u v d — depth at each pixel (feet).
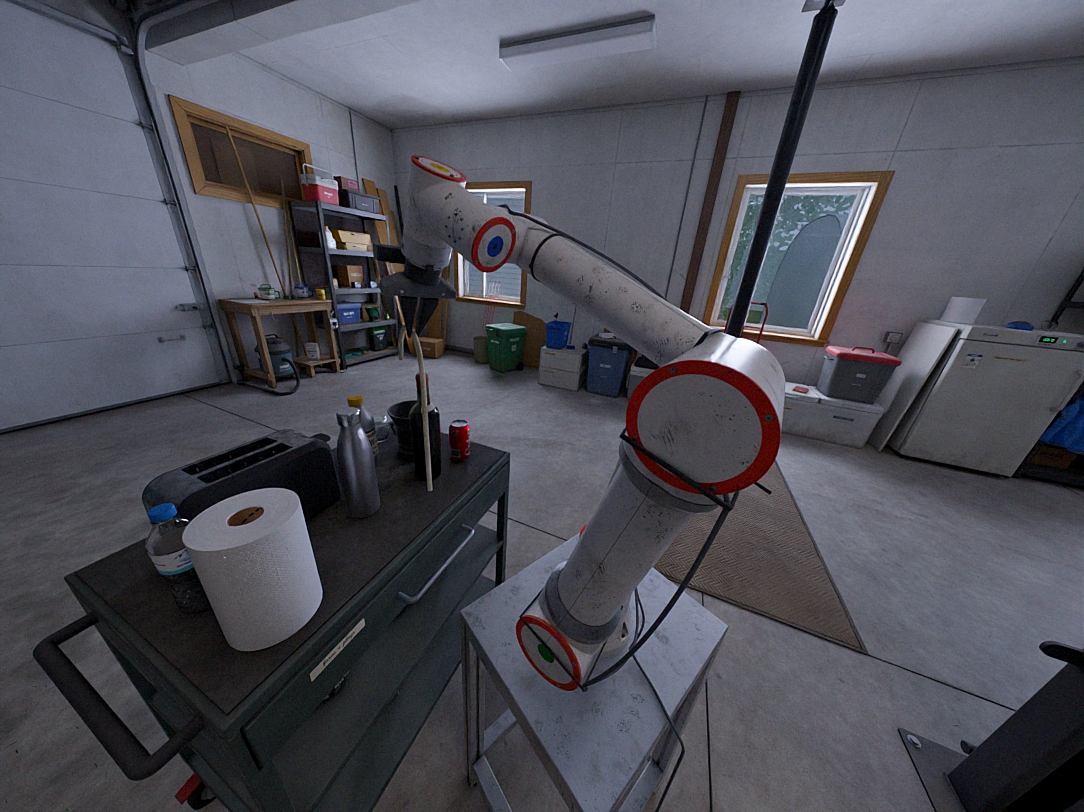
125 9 7.844
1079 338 7.548
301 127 11.932
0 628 3.952
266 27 7.230
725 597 5.002
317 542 2.268
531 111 12.430
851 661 4.278
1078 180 8.242
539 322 15.176
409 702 3.110
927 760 3.392
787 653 4.316
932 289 9.860
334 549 2.224
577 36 8.082
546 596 1.562
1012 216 8.831
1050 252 8.769
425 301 2.018
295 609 1.688
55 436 7.738
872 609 5.002
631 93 10.684
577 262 1.552
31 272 7.547
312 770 2.071
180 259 9.691
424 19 8.077
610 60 9.106
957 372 8.525
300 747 2.163
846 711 3.766
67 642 3.865
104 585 1.886
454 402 11.243
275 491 1.744
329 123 12.749
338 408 10.183
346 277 13.880
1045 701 2.688
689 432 0.888
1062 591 5.568
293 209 12.068
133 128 8.434
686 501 0.979
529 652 1.661
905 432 9.557
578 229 13.301
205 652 1.612
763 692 3.884
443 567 2.456
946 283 9.706
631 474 1.062
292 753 2.135
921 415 9.116
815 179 10.073
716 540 6.068
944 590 5.419
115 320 8.819
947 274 9.641
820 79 9.250
